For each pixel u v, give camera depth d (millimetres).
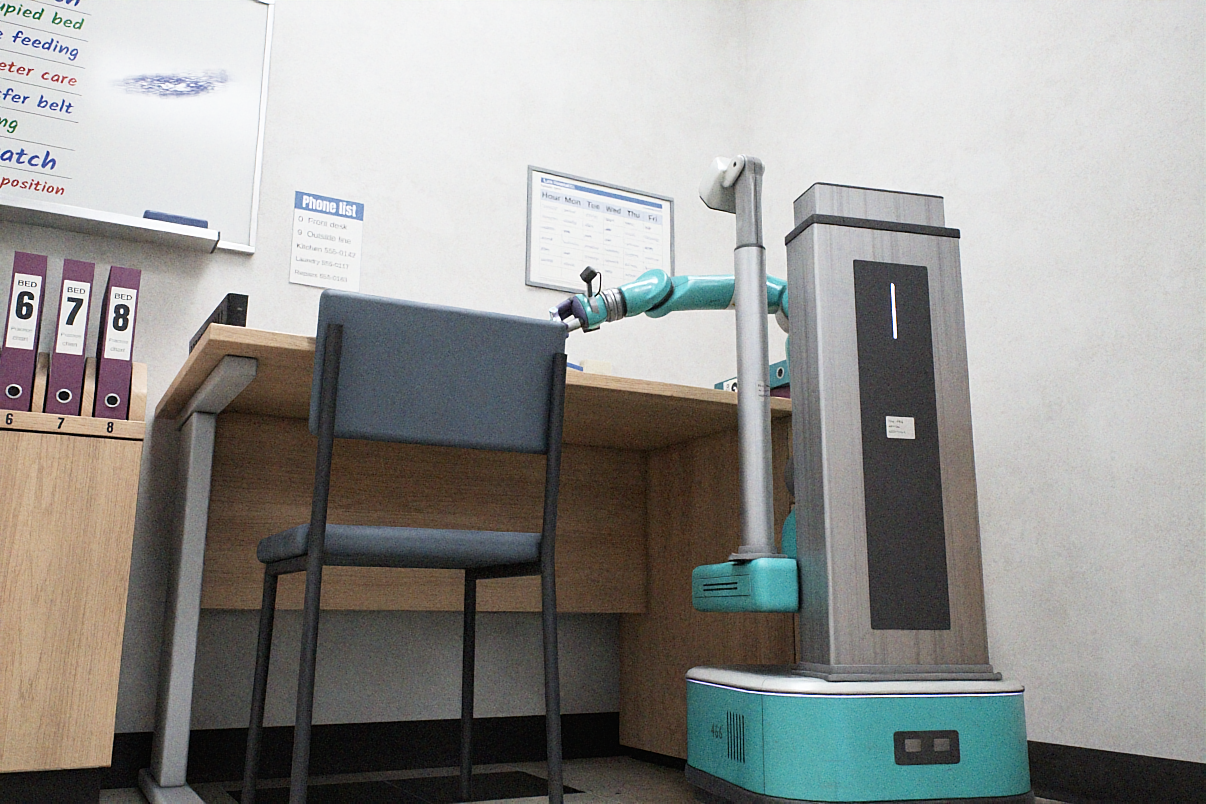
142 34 2224
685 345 2776
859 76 2618
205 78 2272
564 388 1636
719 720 1573
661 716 2280
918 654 1458
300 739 1377
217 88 2280
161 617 2045
